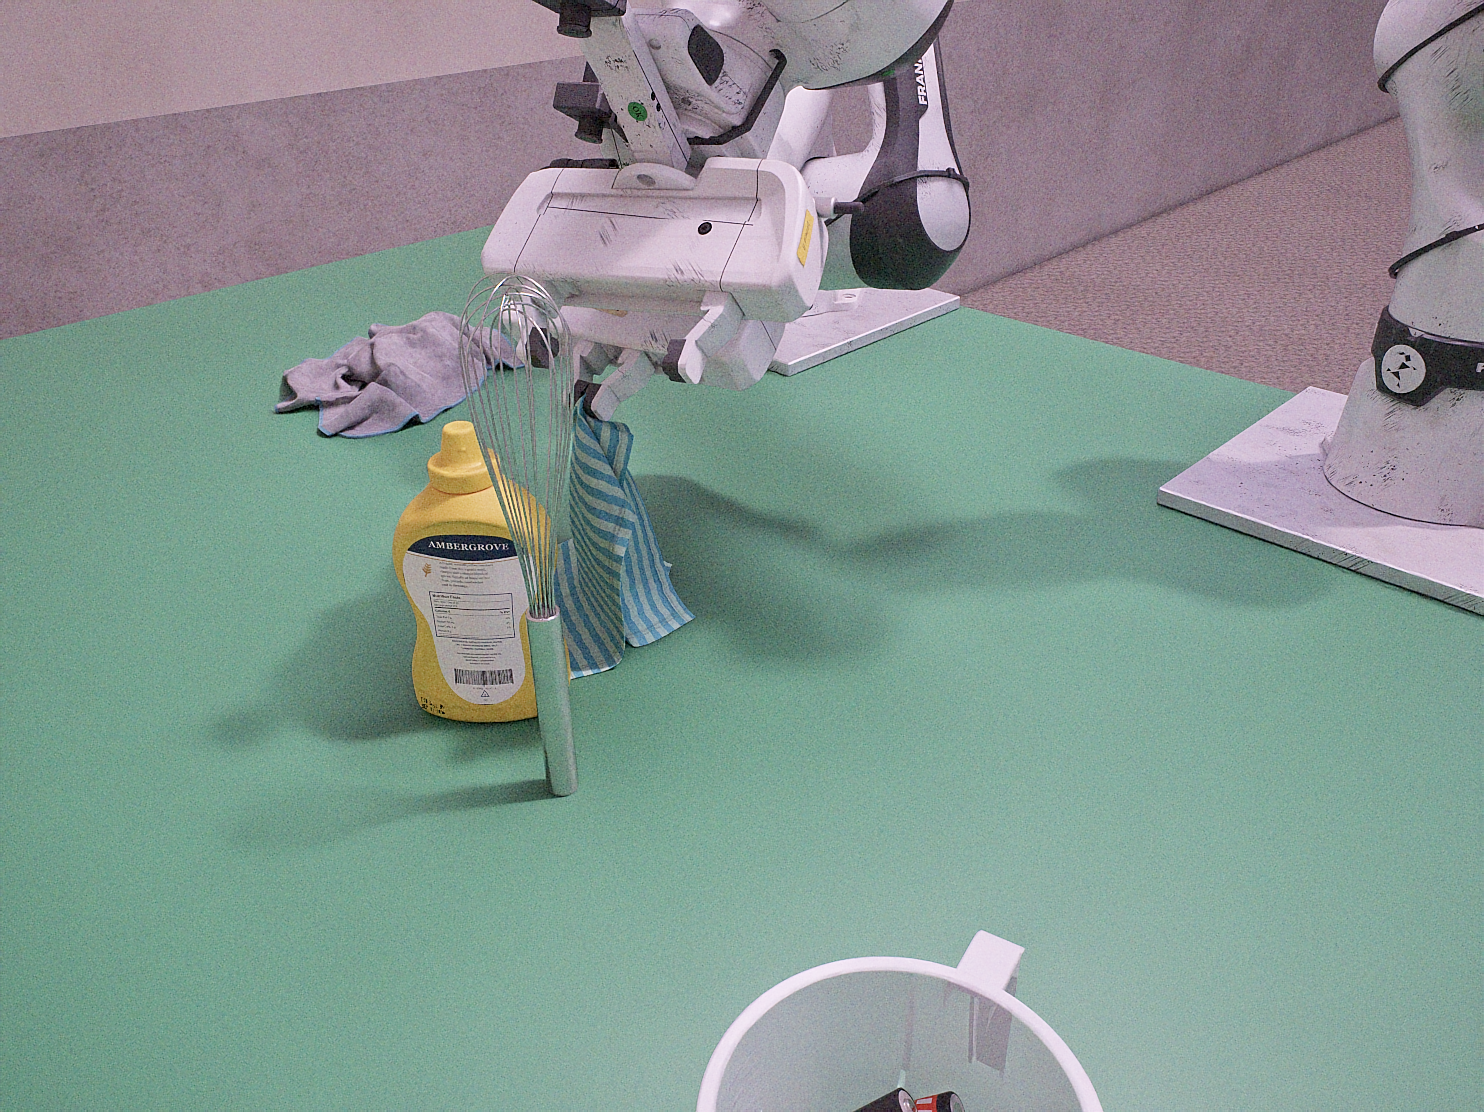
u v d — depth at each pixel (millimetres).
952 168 811
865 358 1284
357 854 646
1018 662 792
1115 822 659
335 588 887
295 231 2217
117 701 769
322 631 837
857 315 1360
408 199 2363
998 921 599
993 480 1026
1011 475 1034
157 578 903
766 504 994
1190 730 728
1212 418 1133
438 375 1229
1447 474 904
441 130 2364
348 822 668
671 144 645
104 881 631
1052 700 756
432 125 2346
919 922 599
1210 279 4064
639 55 602
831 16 623
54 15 1824
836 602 860
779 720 742
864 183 807
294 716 753
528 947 589
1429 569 858
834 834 654
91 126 1912
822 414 1155
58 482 1049
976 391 1200
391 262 1627
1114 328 3652
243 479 1049
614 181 670
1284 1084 517
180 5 1946
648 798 682
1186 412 1147
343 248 2298
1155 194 4729
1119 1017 548
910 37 636
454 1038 543
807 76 685
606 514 758
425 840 655
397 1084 523
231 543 949
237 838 658
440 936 595
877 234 803
